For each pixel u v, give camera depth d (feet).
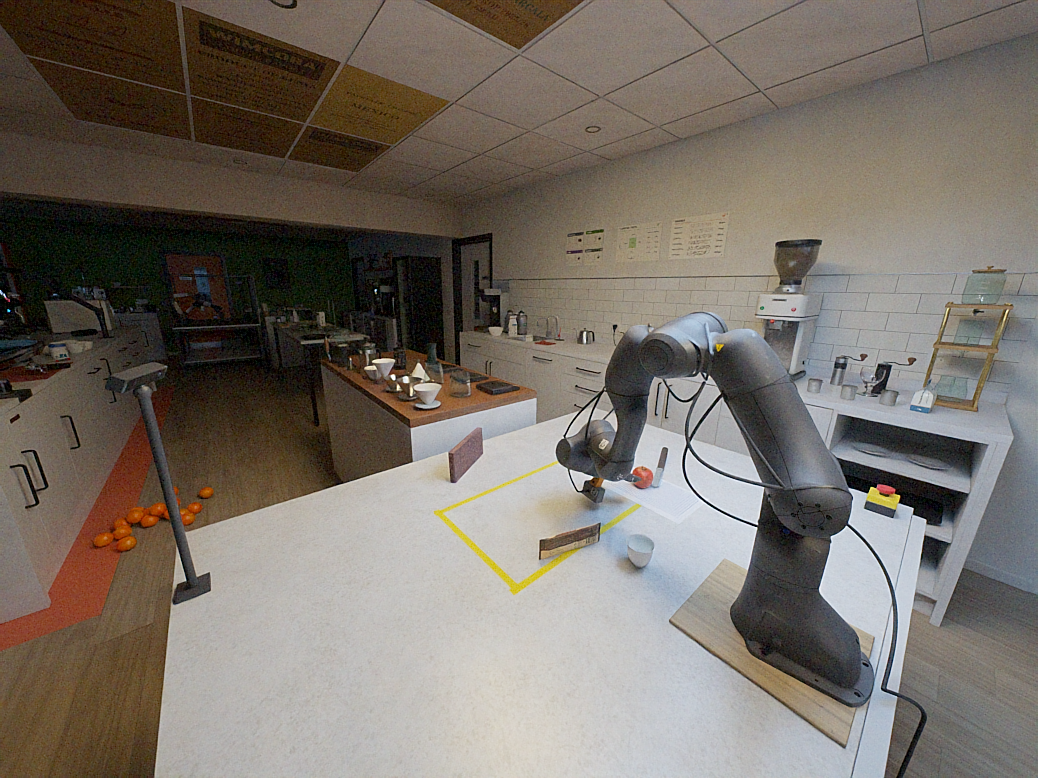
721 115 7.592
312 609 2.558
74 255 21.184
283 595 2.671
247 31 5.240
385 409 5.555
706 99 6.957
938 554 5.892
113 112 7.729
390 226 14.746
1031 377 5.480
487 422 5.685
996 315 5.645
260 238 26.493
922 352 6.313
